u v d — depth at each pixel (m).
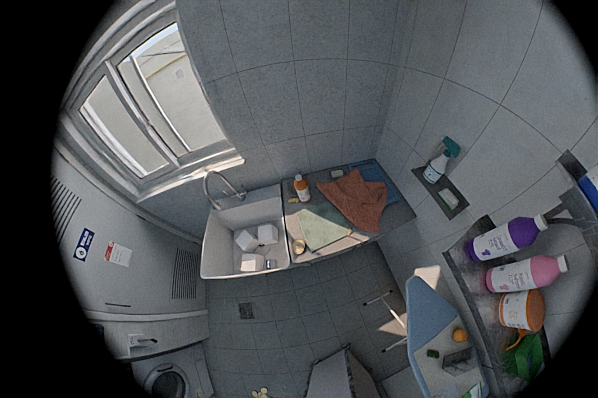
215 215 0.733
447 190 0.437
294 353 0.624
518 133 0.166
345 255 1.327
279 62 0.390
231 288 0.974
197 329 0.476
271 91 0.471
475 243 0.253
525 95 0.110
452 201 0.419
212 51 0.249
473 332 0.235
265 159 0.738
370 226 0.689
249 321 0.779
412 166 0.691
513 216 0.207
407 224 0.837
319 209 0.759
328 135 0.766
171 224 0.784
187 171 0.604
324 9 0.268
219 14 0.162
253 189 0.891
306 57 0.408
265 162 0.755
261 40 0.300
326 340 0.738
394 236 1.036
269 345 0.646
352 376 0.312
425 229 0.667
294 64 0.417
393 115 0.720
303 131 0.689
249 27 0.246
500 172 0.248
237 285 1.011
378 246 1.383
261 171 0.795
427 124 0.512
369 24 0.340
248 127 0.553
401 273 0.990
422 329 0.302
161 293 0.376
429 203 0.614
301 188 0.668
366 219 0.717
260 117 0.542
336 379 0.317
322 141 0.786
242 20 0.216
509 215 0.222
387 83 0.594
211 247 0.609
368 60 0.476
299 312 0.917
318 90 0.540
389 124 0.784
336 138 0.802
